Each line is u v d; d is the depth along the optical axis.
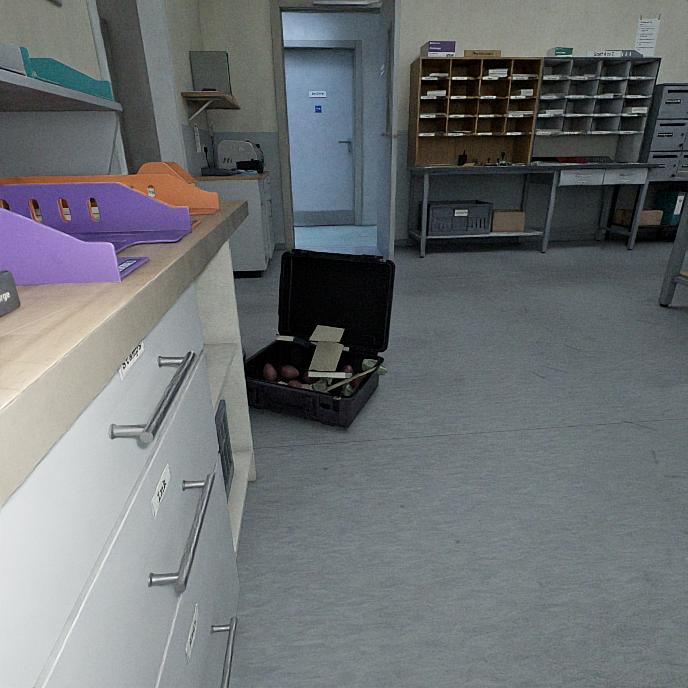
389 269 1.804
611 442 1.476
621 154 4.412
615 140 4.446
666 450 1.432
